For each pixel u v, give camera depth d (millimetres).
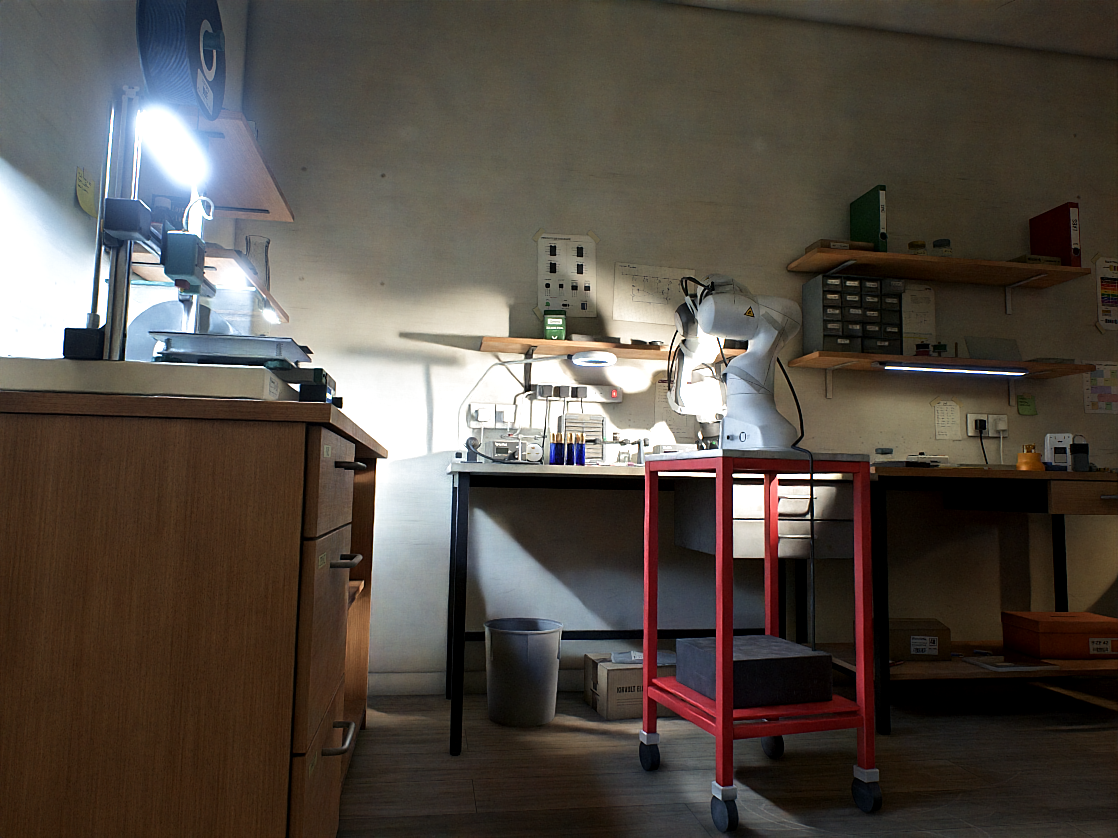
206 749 911
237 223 2561
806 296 2797
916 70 3037
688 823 1578
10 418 908
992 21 2959
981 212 3027
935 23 2980
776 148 2907
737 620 2718
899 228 2961
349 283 2604
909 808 1674
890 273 2870
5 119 1190
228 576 932
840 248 2701
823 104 2956
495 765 1887
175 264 1063
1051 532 2951
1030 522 2940
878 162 2972
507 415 2617
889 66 3018
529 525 2629
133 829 890
